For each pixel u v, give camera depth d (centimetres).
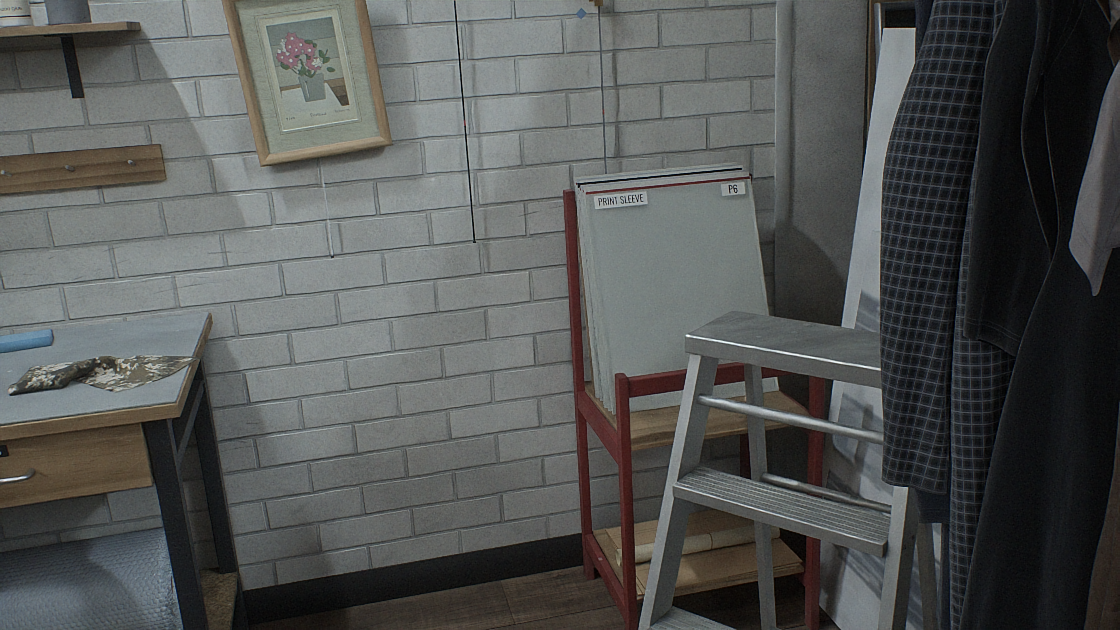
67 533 236.9
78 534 237.6
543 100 236.0
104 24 195.3
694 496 159.2
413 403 248.9
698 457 167.3
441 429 252.5
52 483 173.6
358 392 244.7
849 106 255.3
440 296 243.0
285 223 229.5
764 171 254.5
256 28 212.8
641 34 237.4
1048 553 101.7
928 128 100.3
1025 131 91.3
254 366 236.8
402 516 256.5
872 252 229.6
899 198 103.7
